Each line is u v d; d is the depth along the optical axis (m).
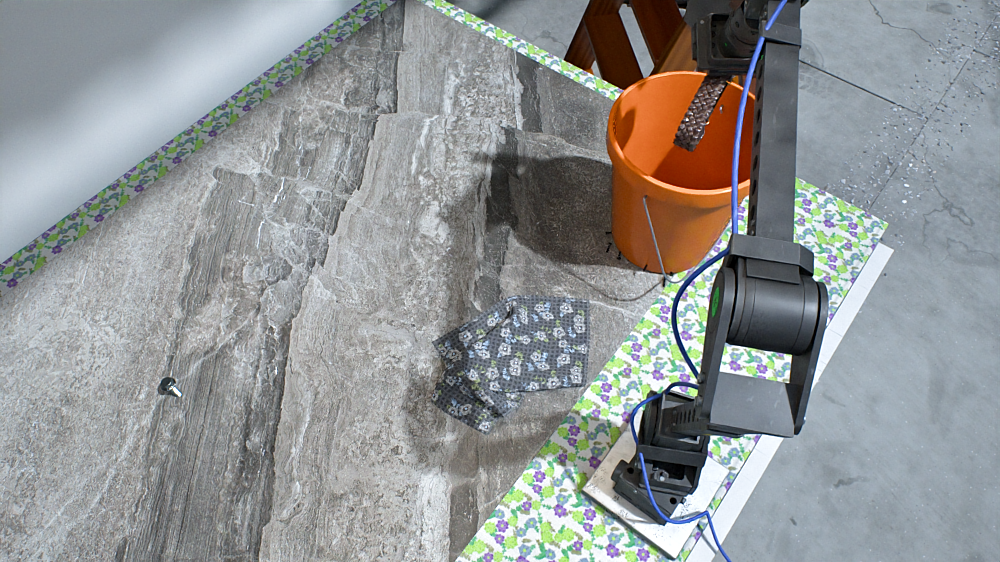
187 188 1.396
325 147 1.450
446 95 1.527
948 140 2.602
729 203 1.050
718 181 1.266
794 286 0.569
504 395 1.149
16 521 1.054
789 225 0.611
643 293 1.254
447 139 1.458
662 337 1.210
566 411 1.137
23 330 1.229
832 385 2.088
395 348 1.201
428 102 1.516
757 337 0.573
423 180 1.400
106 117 1.324
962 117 2.663
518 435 1.117
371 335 1.215
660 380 1.168
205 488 1.077
